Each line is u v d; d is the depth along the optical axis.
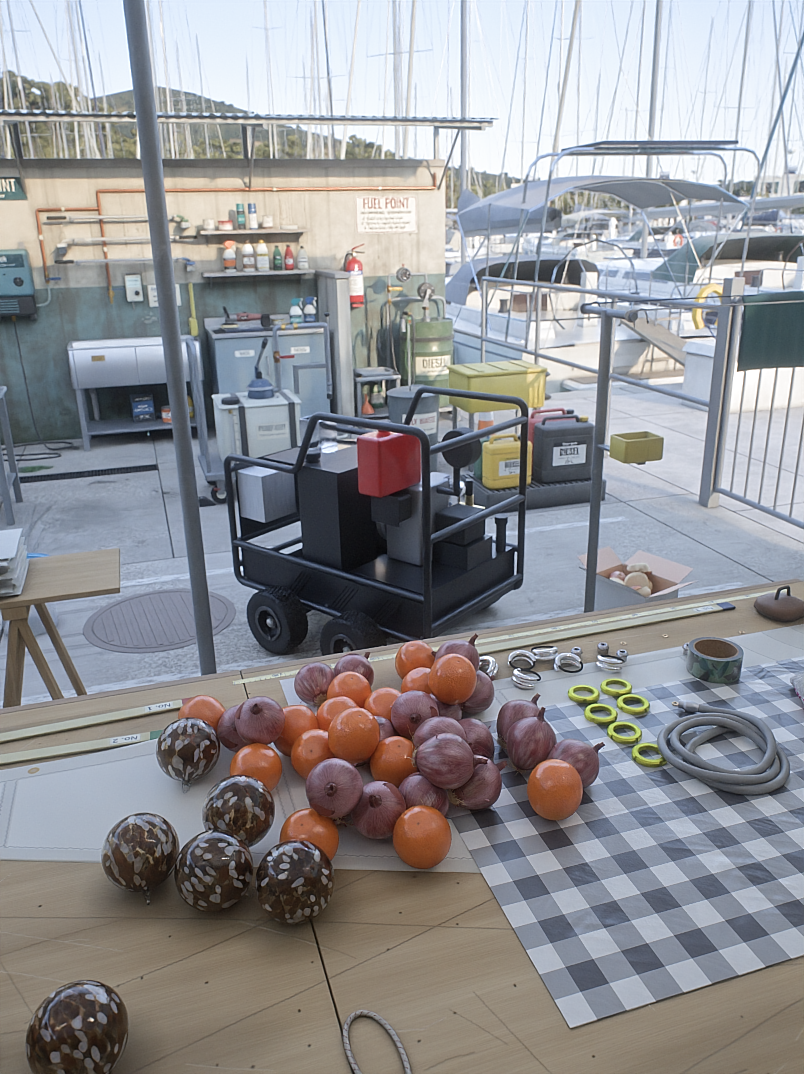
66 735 1.480
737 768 1.349
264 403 5.258
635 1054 0.891
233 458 3.447
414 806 1.157
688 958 1.004
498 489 5.088
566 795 1.201
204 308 7.116
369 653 1.616
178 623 3.732
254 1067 0.886
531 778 1.232
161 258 2.643
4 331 6.719
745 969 0.988
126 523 5.038
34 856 1.193
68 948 1.039
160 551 4.585
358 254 7.354
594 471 3.103
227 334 6.643
